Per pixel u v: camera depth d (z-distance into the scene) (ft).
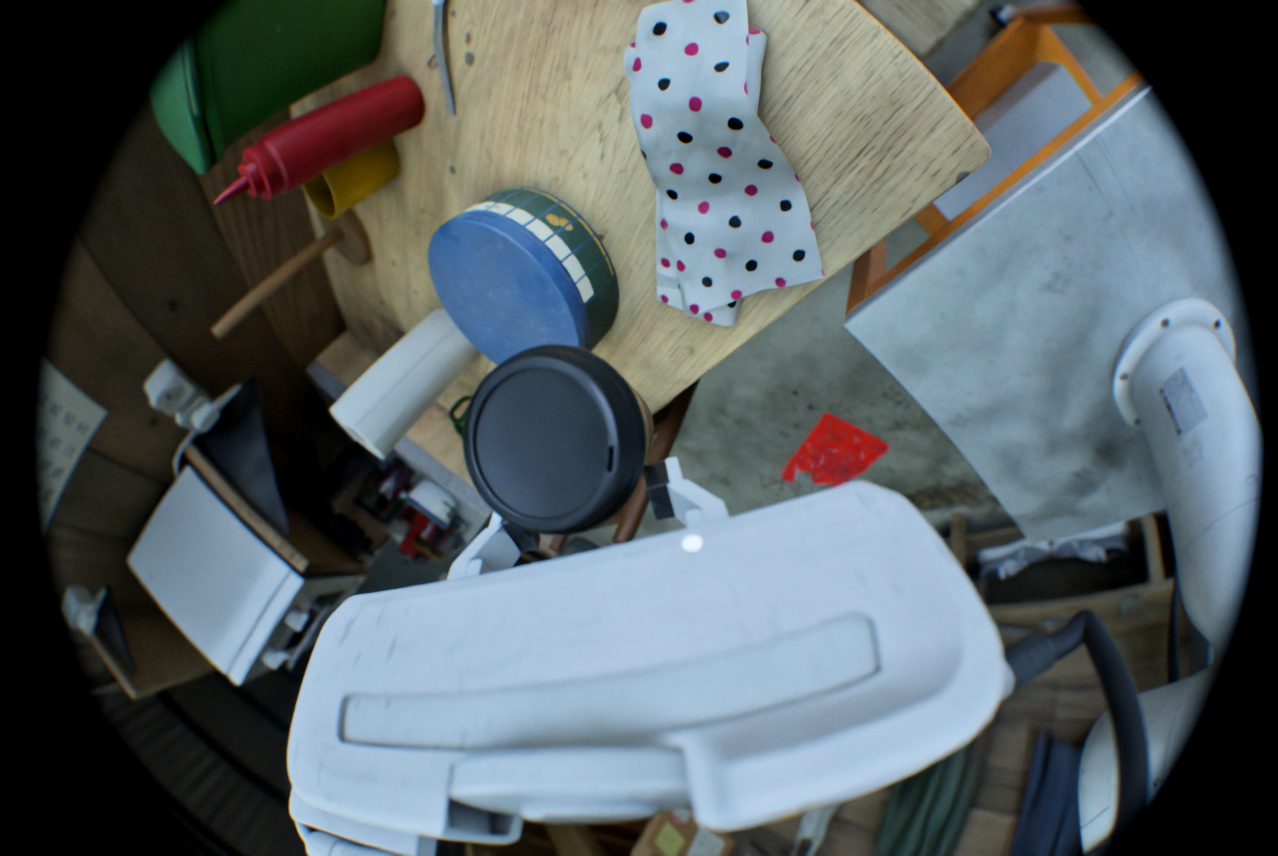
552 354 0.371
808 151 0.643
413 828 0.181
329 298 2.287
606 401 0.359
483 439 0.400
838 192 0.678
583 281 1.012
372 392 1.462
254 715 12.351
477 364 2.032
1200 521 0.269
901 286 0.792
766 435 5.123
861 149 0.590
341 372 2.607
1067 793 1.641
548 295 0.977
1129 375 0.540
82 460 0.726
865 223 0.699
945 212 1.502
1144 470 0.656
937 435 3.705
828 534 0.306
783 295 0.934
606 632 0.286
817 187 0.692
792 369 4.071
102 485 0.910
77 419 0.644
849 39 0.442
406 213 1.306
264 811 7.955
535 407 0.383
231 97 0.421
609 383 0.377
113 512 1.033
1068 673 2.659
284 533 1.827
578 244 0.992
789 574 0.287
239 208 1.152
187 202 0.843
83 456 0.730
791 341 3.801
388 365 1.533
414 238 1.412
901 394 3.588
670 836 5.464
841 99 0.535
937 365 0.887
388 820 0.183
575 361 0.368
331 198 1.059
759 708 0.221
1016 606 2.971
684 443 6.219
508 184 1.022
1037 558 3.383
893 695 0.184
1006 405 0.845
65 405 0.543
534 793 0.170
